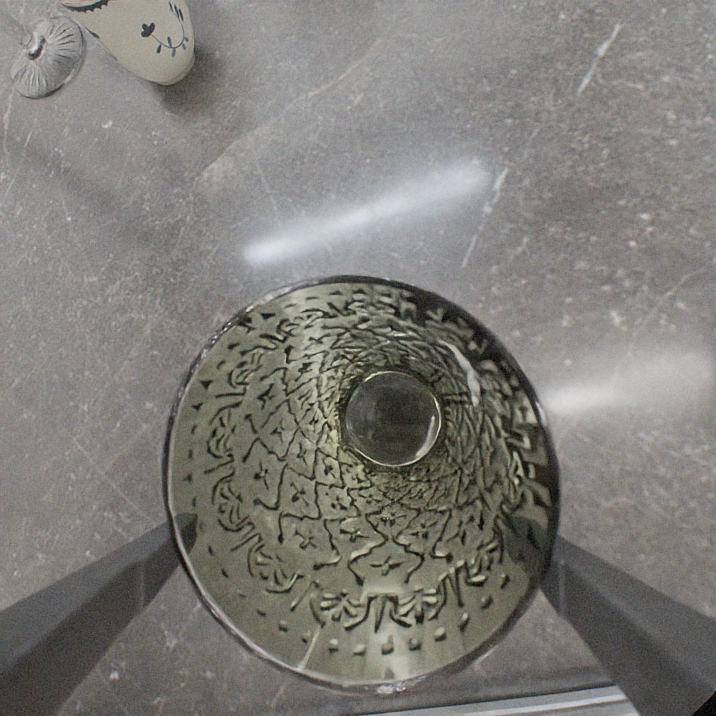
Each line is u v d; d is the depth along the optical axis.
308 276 0.237
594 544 0.187
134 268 0.267
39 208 0.293
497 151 0.220
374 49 0.246
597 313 0.199
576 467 0.192
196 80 0.274
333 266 0.234
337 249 0.235
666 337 0.191
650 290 0.195
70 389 0.267
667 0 0.209
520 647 0.189
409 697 0.197
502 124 0.222
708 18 0.203
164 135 0.275
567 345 0.200
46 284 0.283
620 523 0.185
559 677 0.183
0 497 0.269
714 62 0.200
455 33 0.235
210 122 0.267
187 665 0.225
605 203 0.204
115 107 0.288
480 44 0.230
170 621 0.230
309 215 0.242
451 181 0.224
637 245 0.198
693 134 0.199
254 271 0.246
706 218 0.193
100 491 0.252
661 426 0.186
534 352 0.203
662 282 0.194
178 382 0.248
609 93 0.210
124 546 0.079
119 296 0.267
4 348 0.284
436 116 0.231
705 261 0.191
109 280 0.270
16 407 0.275
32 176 0.299
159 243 0.265
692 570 0.177
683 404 0.186
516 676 0.187
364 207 0.234
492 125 0.223
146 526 0.241
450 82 0.232
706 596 0.174
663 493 0.183
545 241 0.209
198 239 0.258
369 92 0.243
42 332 0.278
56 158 0.295
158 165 0.273
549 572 0.075
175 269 0.259
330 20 0.256
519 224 0.213
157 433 0.247
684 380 0.187
